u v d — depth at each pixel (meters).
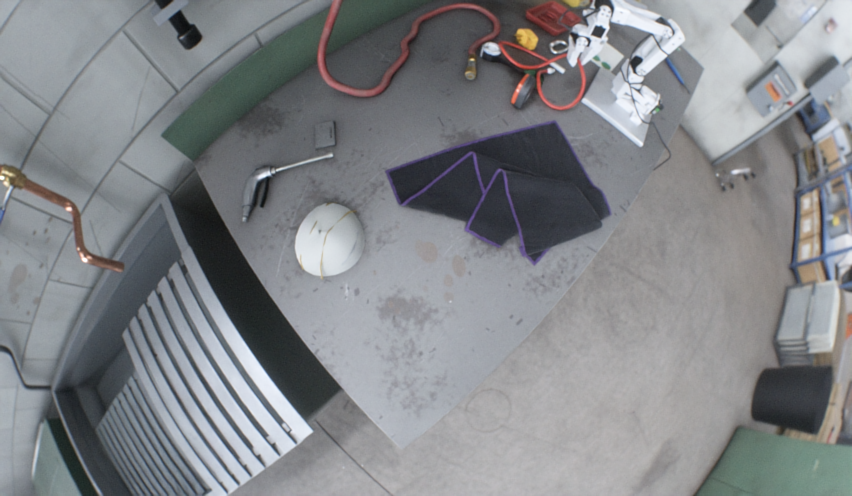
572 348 1.275
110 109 0.304
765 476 0.528
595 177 0.515
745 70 0.837
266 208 0.500
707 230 1.415
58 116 0.205
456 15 0.625
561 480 1.112
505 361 1.268
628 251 1.382
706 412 1.136
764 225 1.435
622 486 1.072
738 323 1.260
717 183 1.504
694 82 0.615
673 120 0.564
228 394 0.398
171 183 0.562
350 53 0.588
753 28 0.939
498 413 1.212
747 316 1.267
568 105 0.534
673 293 1.325
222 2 0.338
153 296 0.433
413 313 0.460
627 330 1.287
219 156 0.529
